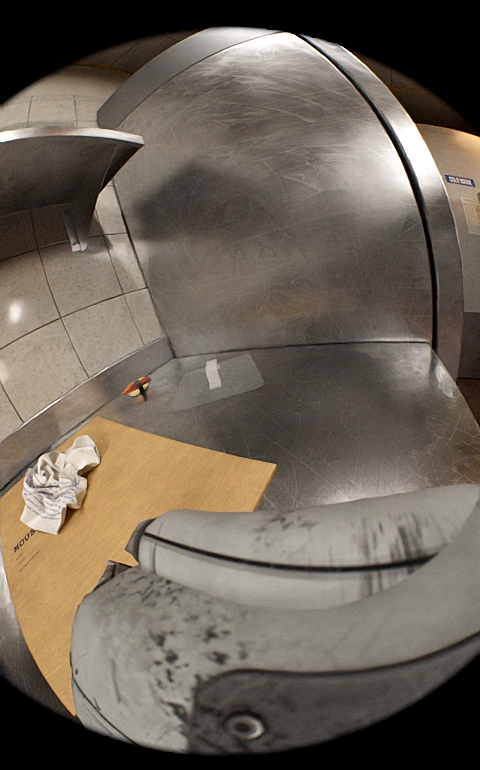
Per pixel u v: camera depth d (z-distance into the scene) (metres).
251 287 0.435
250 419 0.266
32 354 0.356
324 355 0.364
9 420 0.313
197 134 0.249
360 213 0.241
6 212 0.200
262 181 0.284
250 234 0.366
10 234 0.241
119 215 0.478
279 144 0.216
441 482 0.103
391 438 0.163
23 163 0.109
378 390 0.229
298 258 0.350
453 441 0.123
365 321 0.347
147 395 0.454
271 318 0.453
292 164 0.237
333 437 0.194
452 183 0.399
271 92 0.122
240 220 0.356
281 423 0.240
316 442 0.197
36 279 0.335
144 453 0.258
